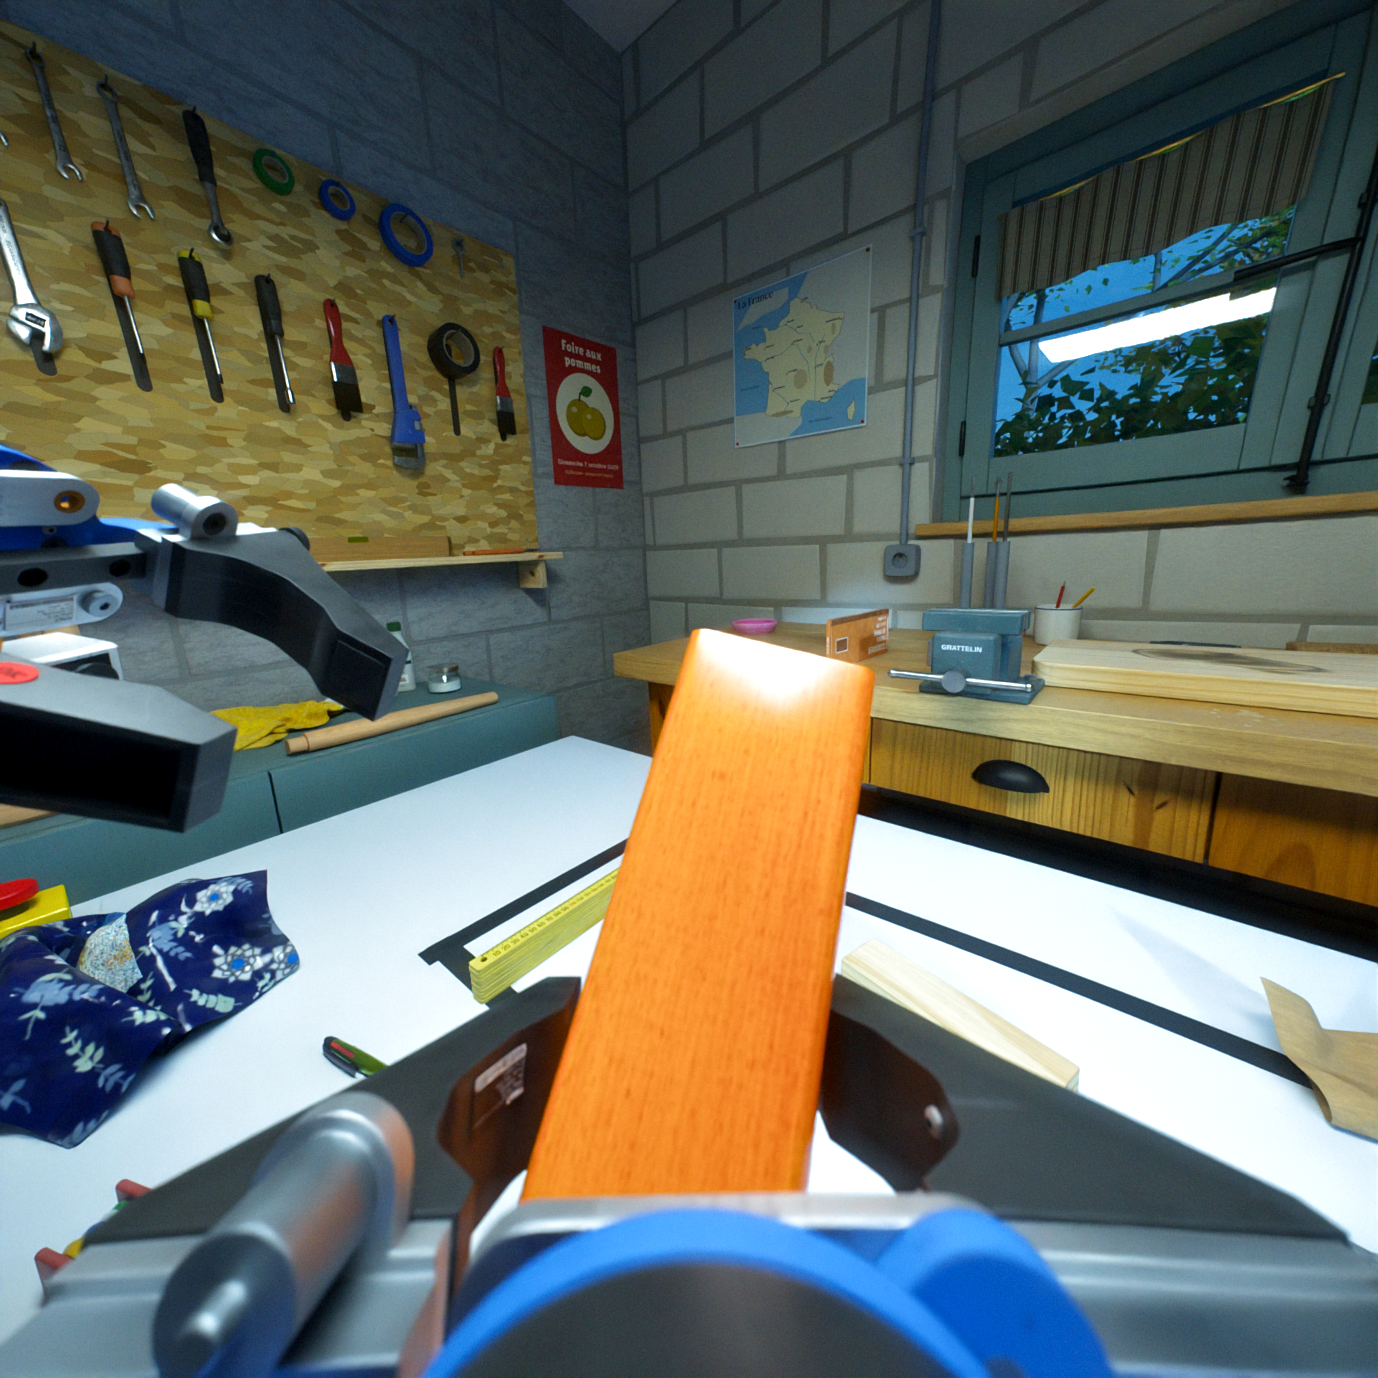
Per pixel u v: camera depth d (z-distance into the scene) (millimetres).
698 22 1606
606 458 1905
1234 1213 67
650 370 1922
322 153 1233
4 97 919
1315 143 1003
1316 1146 365
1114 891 607
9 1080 408
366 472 1332
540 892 646
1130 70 1130
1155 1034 438
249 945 519
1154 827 773
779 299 1583
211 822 838
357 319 1287
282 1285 52
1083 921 562
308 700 1309
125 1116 412
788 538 1710
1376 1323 58
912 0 1289
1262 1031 442
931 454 1413
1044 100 1183
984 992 479
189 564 180
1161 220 1134
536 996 130
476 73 1461
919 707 897
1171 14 1057
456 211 1451
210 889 529
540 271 1647
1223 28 1065
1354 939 1115
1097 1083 401
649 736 2224
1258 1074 409
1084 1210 67
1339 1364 54
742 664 149
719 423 1790
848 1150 114
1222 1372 53
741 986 116
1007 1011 459
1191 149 1091
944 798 947
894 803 1646
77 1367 56
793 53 1460
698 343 1785
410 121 1355
